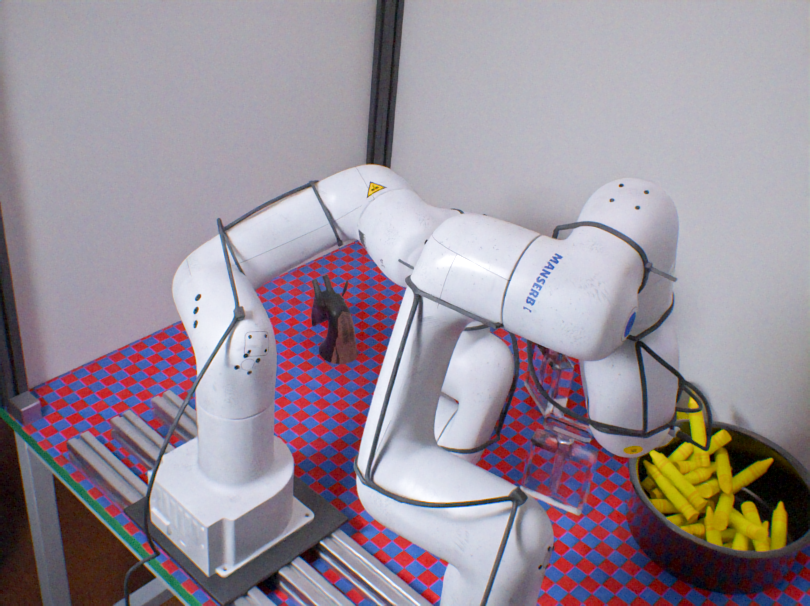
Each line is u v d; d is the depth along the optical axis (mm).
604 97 1330
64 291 1325
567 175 1417
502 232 787
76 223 1292
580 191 1411
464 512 806
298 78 1466
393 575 1103
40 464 1369
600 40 1304
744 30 1166
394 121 1621
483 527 798
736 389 1345
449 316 808
